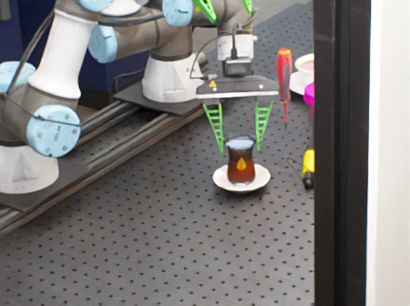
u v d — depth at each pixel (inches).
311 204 81.75
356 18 26.82
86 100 181.17
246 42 81.90
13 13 165.15
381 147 28.05
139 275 74.70
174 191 84.33
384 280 30.02
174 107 93.66
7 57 166.17
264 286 72.93
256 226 79.44
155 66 94.35
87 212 82.20
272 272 74.30
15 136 81.01
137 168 87.75
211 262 75.67
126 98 95.65
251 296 72.02
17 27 166.45
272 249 76.74
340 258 30.39
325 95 28.20
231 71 79.66
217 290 72.77
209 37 205.55
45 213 82.35
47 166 82.65
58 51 75.85
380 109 27.52
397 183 29.28
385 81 27.39
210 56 106.89
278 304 71.12
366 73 27.24
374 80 27.18
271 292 72.31
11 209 80.75
